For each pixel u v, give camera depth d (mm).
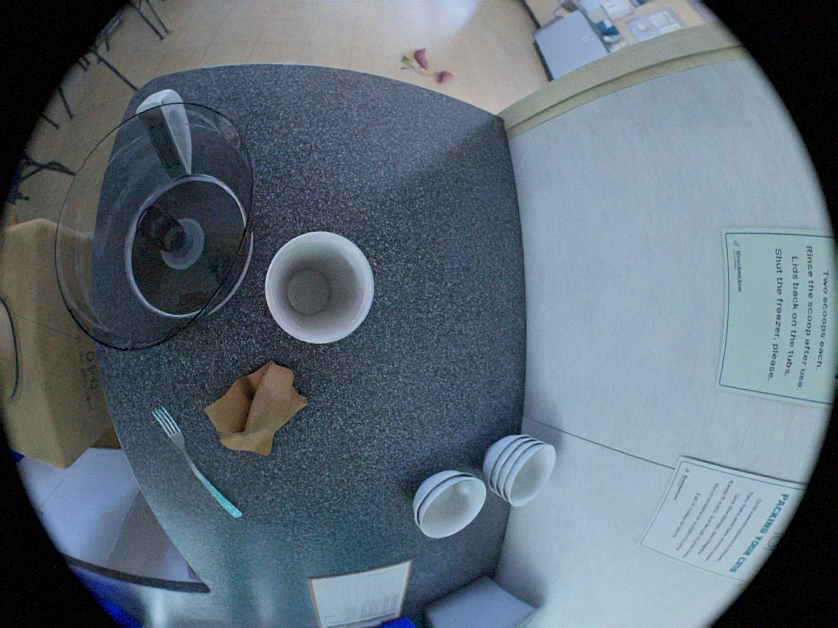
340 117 317
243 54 756
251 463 287
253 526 280
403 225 377
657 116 202
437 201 401
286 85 270
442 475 383
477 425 466
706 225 191
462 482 410
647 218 273
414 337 395
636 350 314
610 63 221
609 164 306
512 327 492
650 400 288
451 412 435
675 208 229
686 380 236
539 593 418
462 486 414
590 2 1149
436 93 390
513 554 531
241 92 239
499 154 464
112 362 188
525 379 526
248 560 266
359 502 363
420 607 450
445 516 396
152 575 175
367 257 355
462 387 442
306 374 324
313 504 328
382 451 379
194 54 599
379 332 369
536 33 1915
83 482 274
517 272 492
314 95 293
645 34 901
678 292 247
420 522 334
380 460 378
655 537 217
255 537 279
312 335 227
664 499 229
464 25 1428
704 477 176
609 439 349
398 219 372
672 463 236
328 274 319
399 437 392
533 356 505
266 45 803
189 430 246
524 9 1977
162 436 224
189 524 226
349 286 280
